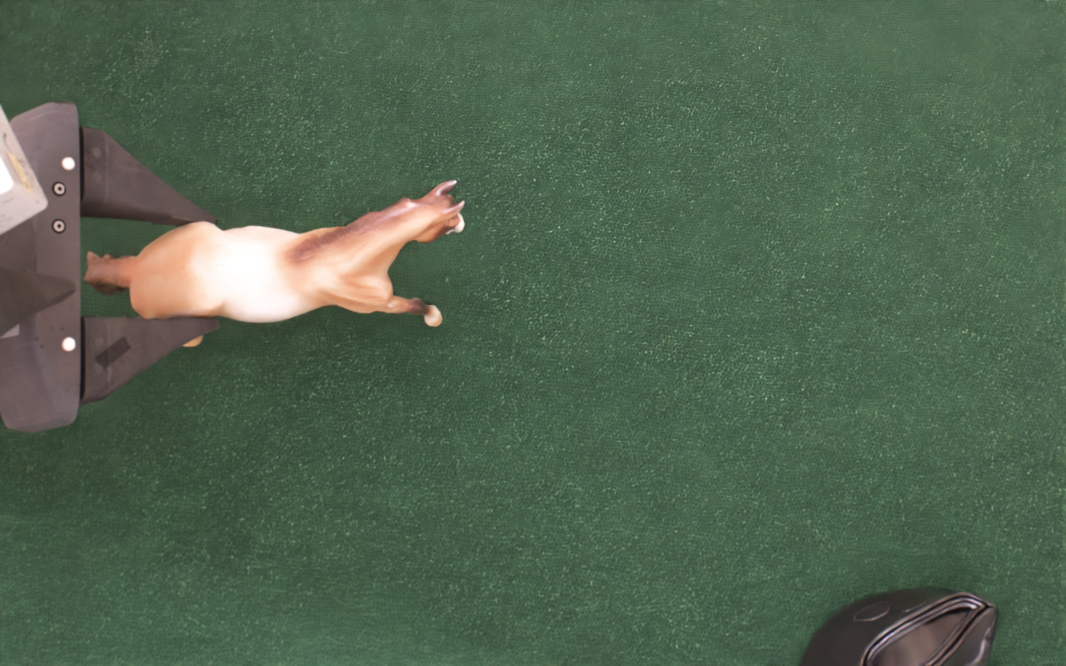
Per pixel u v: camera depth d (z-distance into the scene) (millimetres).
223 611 666
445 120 782
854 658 629
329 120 777
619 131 786
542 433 712
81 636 657
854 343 744
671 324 741
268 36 796
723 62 809
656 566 689
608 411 720
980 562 701
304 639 664
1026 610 693
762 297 751
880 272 762
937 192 785
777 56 814
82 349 547
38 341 521
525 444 709
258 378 714
